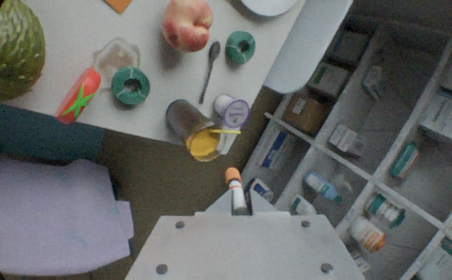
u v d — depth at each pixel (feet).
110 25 1.167
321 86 4.879
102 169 2.363
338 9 1.702
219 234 0.455
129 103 1.343
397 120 4.497
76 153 2.265
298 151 6.142
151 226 5.314
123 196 4.531
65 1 1.002
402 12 3.561
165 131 1.646
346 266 0.355
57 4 0.989
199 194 5.661
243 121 1.699
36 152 2.040
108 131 3.788
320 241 0.423
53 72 1.119
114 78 1.251
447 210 3.526
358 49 4.451
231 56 1.566
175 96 1.562
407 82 4.466
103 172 2.341
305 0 1.745
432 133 3.350
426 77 4.195
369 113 4.965
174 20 1.131
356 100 4.375
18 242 1.320
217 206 0.632
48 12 0.983
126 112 1.436
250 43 1.589
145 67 1.371
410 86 4.409
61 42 1.078
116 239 1.736
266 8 1.545
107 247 1.649
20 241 1.336
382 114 4.749
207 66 1.583
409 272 2.798
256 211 0.599
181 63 1.478
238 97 1.848
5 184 1.615
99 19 1.125
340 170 5.204
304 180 4.630
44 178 1.905
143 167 4.473
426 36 3.763
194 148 1.328
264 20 1.644
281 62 1.971
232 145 5.472
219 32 1.512
